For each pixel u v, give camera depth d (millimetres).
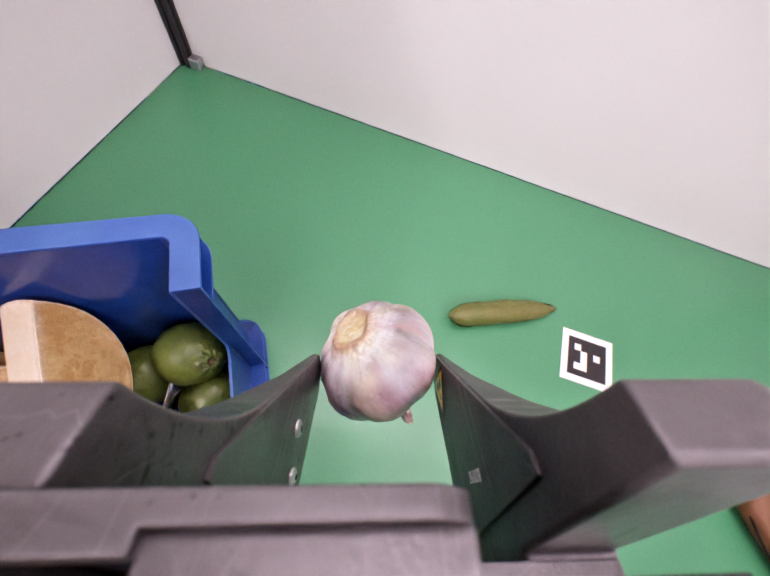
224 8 522
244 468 73
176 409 382
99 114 505
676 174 531
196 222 489
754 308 583
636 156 526
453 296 503
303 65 563
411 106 568
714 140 474
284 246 494
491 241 556
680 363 515
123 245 218
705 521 425
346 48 518
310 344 441
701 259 612
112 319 300
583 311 527
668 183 547
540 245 568
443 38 467
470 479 101
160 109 565
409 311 143
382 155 598
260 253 484
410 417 172
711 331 548
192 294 214
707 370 517
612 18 397
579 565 68
